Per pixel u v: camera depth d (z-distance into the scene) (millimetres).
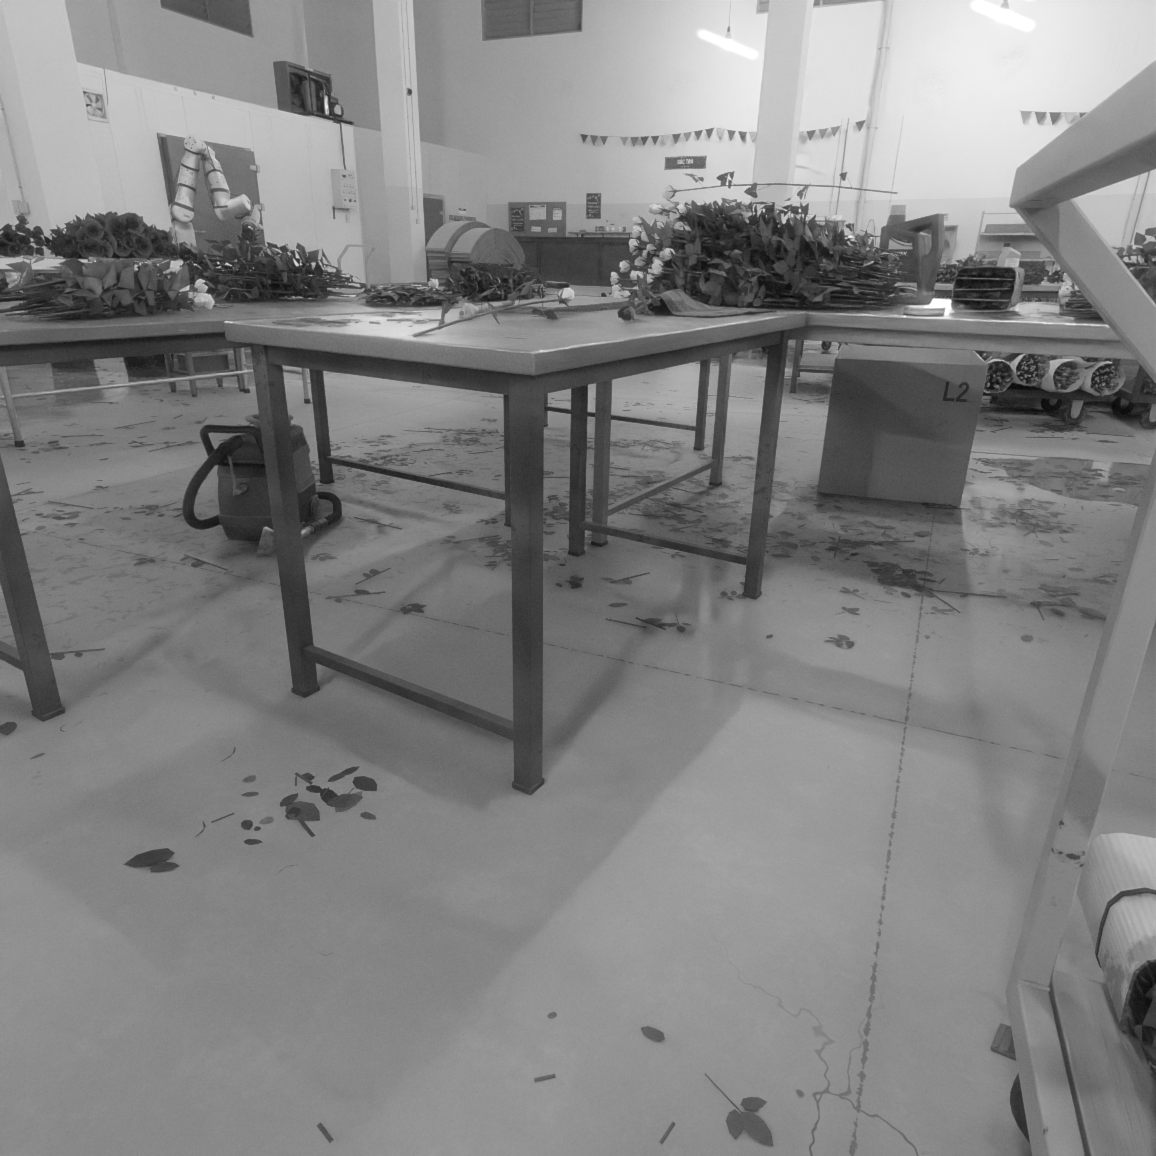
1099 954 888
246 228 5094
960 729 1737
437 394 5744
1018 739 1706
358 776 1539
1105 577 2596
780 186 11542
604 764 1591
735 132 16413
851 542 2867
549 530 2943
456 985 1108
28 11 7017
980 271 2190
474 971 1130
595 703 1807
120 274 1848
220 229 11324
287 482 1647
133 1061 1005
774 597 2394
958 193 15216
